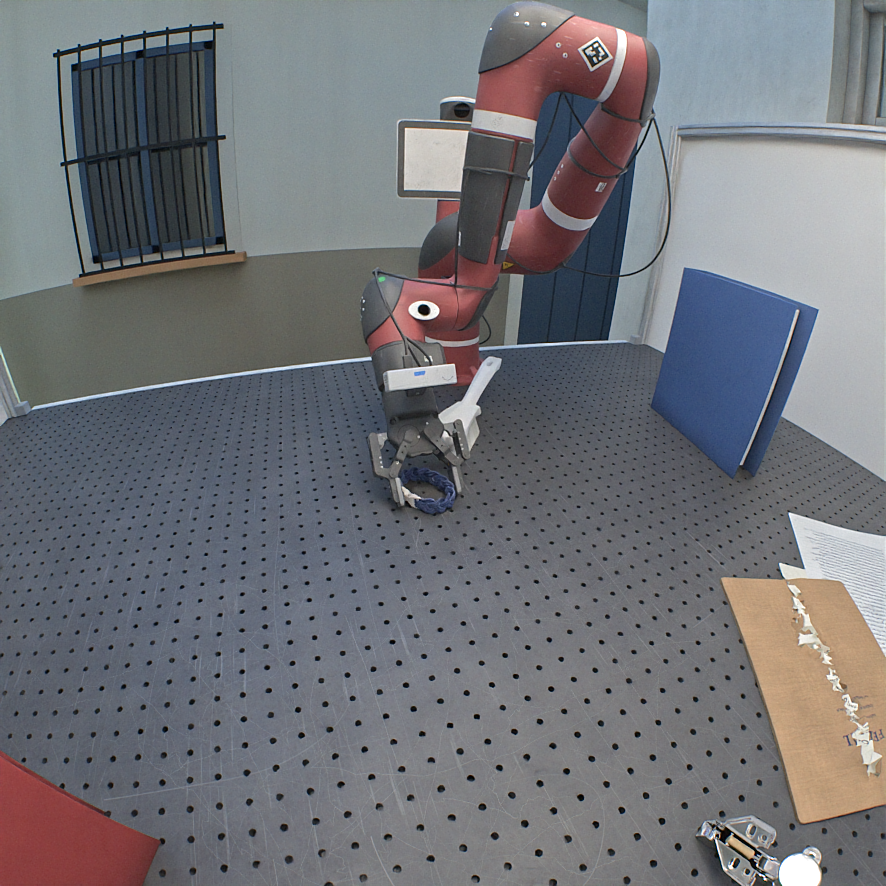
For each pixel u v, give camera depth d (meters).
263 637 0.380
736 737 0.285
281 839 0.223
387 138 2.170
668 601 0.432
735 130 0.786
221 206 1.988
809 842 0.188
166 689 0.314
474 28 1.920
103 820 0.156
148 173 1.808
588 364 1.100
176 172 1.873
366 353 2.832
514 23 0.367
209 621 0.388
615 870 0.207
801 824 0.203
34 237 1.741
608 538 0.526
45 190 1.643
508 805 0.257
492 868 0.215
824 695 0.297
